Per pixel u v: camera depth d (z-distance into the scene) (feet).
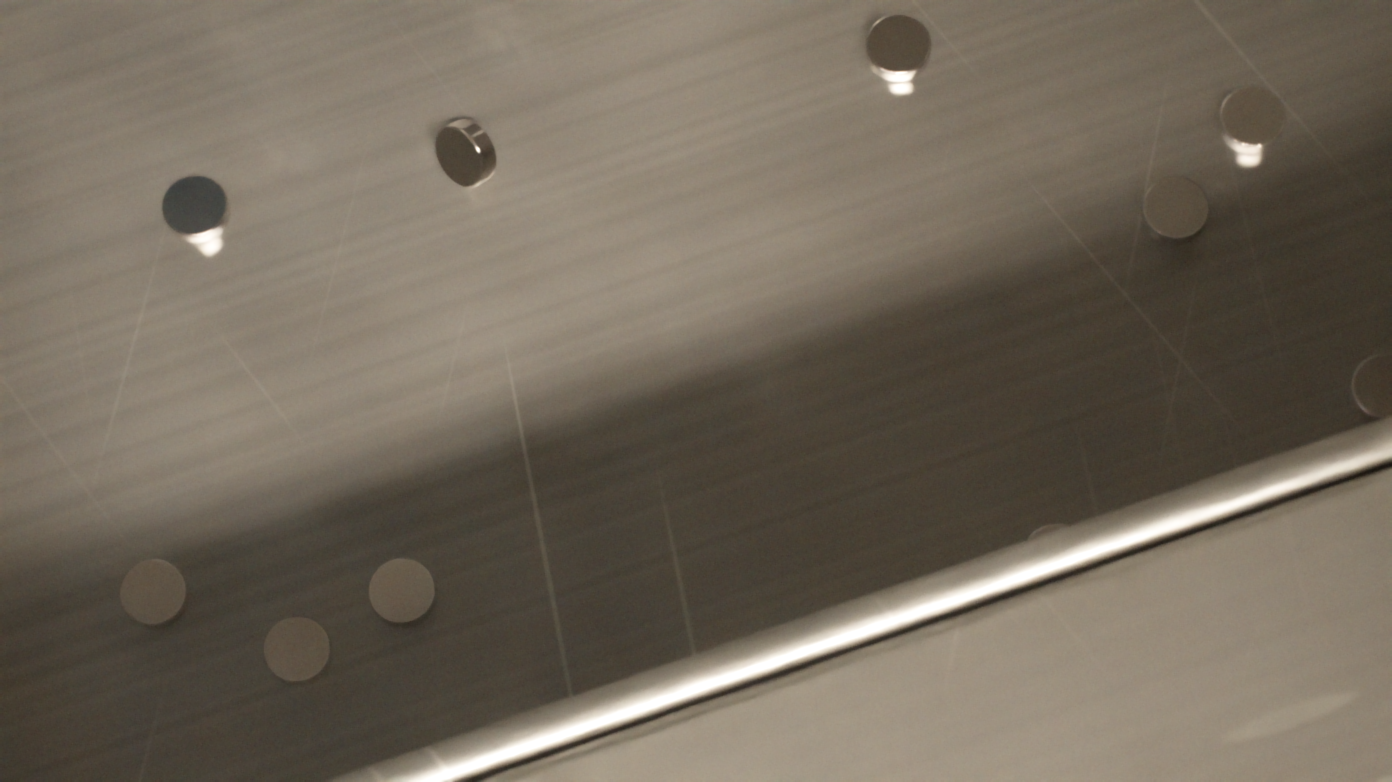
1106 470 1.985
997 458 1.988
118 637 1.969
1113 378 2.000
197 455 1.997
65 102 2.058
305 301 2.021
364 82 2.058
